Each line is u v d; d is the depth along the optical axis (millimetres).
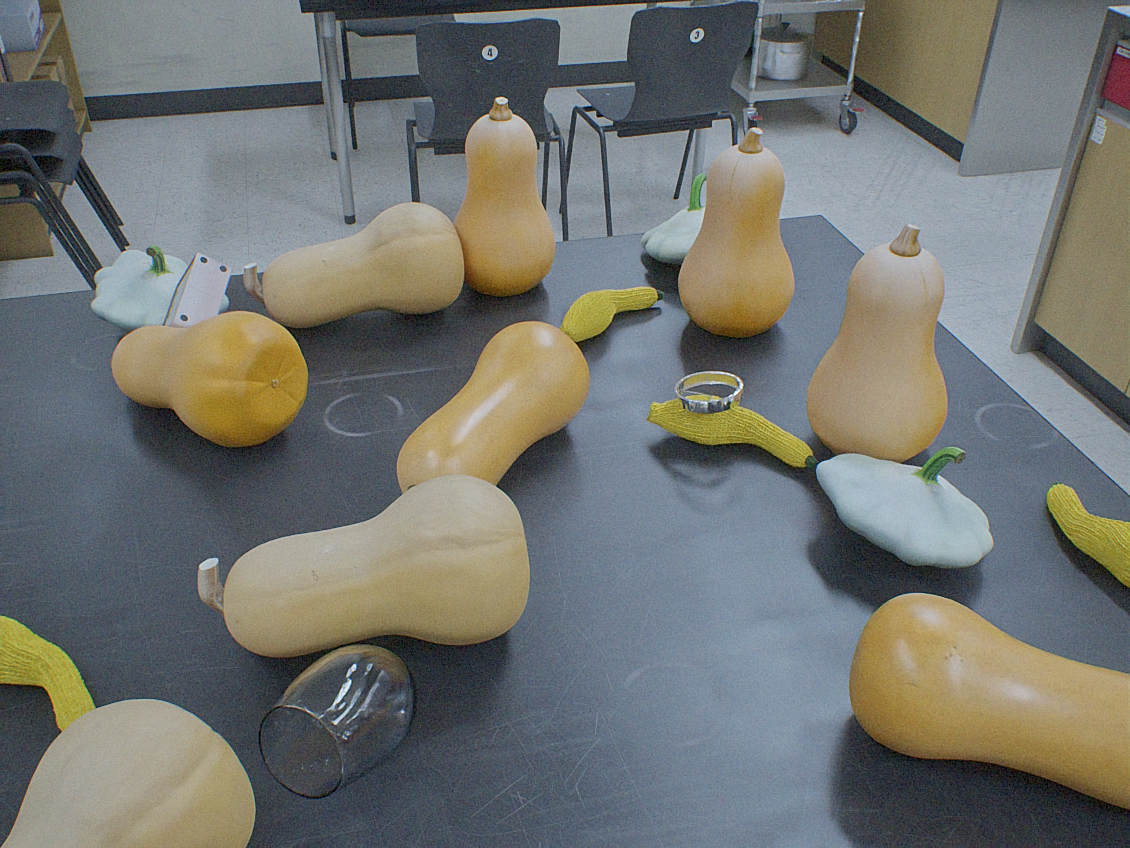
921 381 957
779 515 955
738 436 1025
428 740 749
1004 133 3928
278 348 988
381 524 778
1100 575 894
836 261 1377
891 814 703
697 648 823
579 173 3995
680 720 766
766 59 4302
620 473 1004
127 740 588
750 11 2949
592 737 753
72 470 1001
